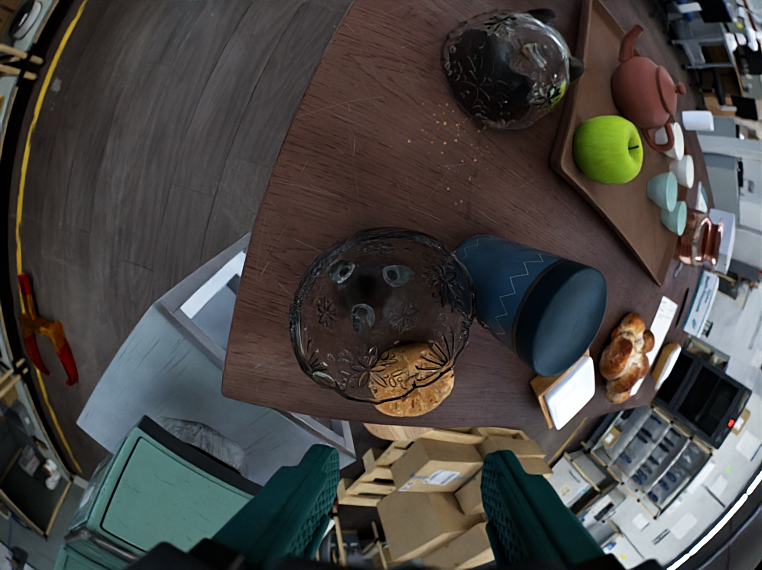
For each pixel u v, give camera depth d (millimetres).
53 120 468
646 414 1823
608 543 1289
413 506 1149
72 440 893
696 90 1201
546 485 59
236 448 333
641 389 546
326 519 74
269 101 738
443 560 948
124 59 512
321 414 255
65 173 574
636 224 285
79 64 428
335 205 195
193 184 763
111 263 750
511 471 72
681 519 751
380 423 277
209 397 306
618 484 1721
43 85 370
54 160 532
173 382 287
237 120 734
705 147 740
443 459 1081
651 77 143
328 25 680
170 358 277
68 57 383
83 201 641
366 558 1607
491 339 274
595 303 136
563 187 237
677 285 417
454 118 192
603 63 194
